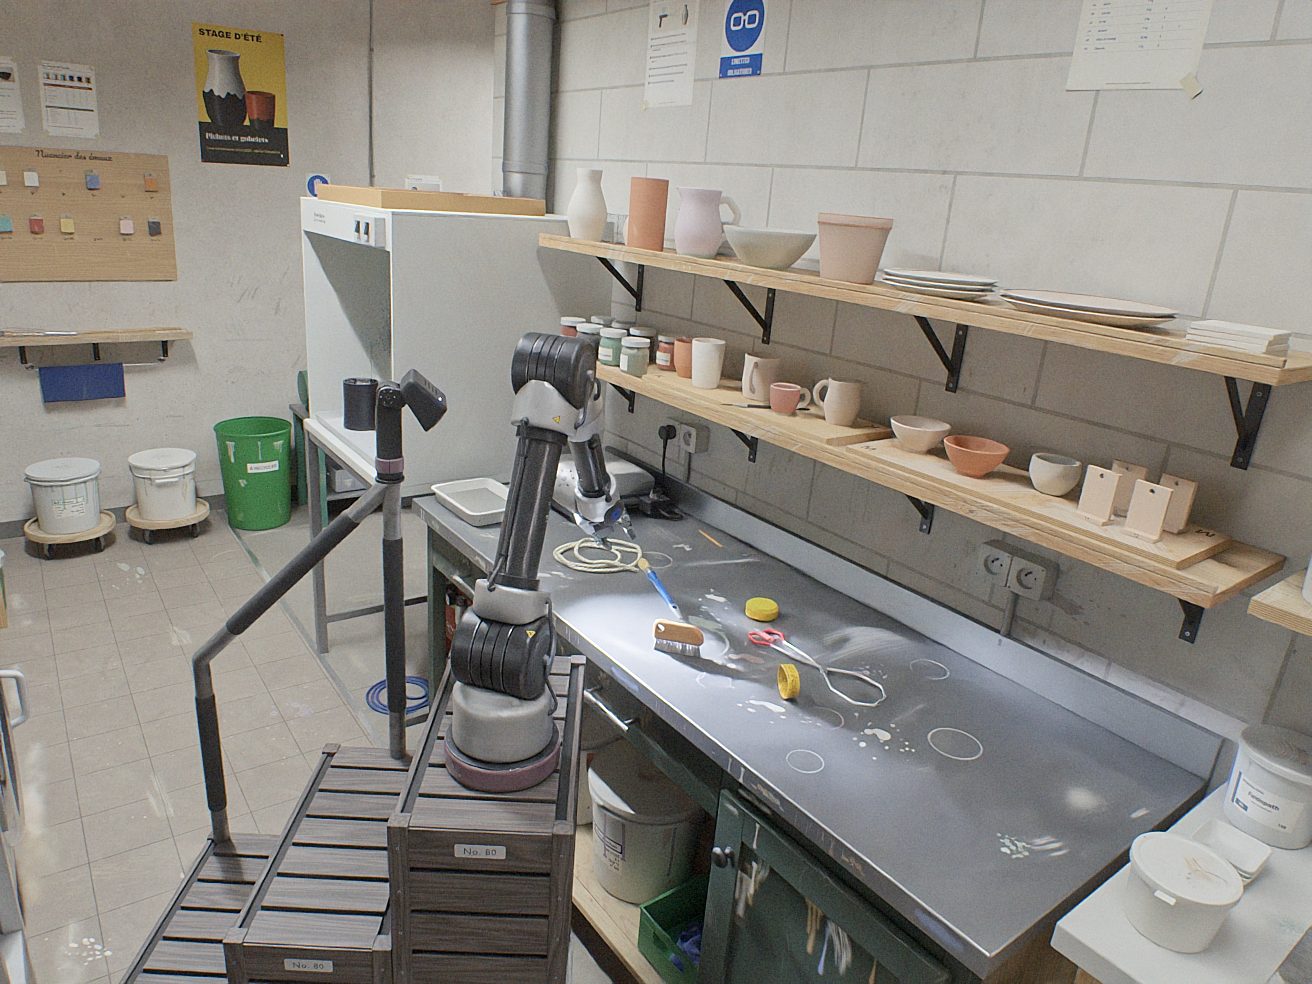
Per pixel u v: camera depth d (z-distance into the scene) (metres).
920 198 1.712
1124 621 1.496
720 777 1.466
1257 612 1.112
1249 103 1.238
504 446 2.546
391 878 1.223
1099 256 1.447
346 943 1.274
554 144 2.755
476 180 4.786
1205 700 1.402
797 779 1.333
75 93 3.607
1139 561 1.187
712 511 2.333
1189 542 1.250
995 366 1.632
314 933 1.286
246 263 4.220
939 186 1.674
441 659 2.504
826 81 1.858
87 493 3.775
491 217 2.307
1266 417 1.279
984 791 1.336
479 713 1.256
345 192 2.425
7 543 3.906
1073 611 1.568
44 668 2.982
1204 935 1.012
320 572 3.132
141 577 3.700
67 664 3.019
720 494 2.328
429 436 2.393
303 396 4.302
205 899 1.609
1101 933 1.048
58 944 1.931
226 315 4.237
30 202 3.621
